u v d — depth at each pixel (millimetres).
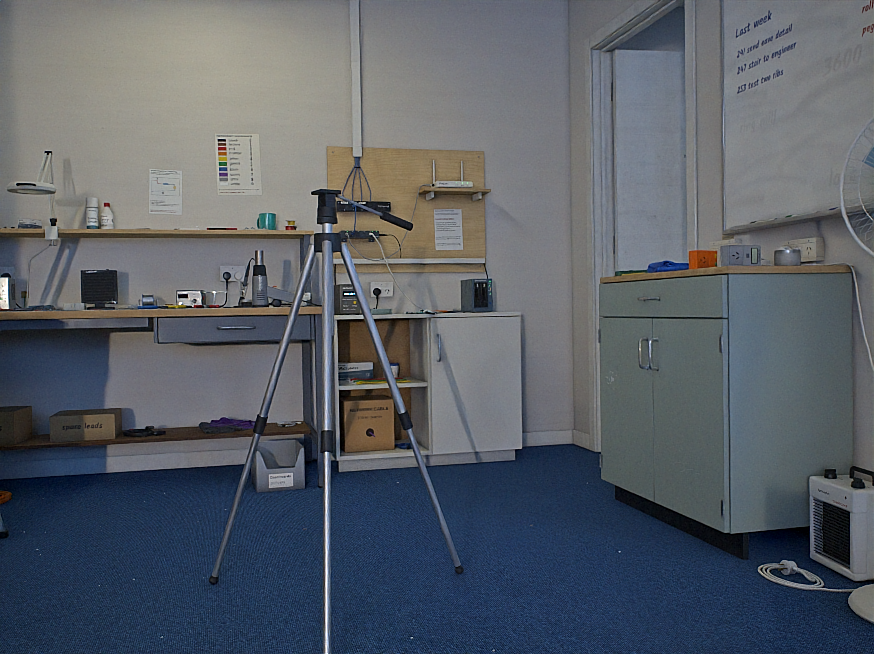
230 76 3968
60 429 3483
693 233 3259
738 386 2357
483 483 3471
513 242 4346
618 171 4125
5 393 3745
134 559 2483
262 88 4007
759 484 2381
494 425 3896
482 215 4288
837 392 2442
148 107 3877
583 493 3253
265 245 4024
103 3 3819
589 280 4188
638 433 2835
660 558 2403
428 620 1956
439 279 4248
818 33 2563
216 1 3946
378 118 4153
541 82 4369
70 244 3802
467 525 2805
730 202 3024
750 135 2902
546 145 4383
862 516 2150
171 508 3124
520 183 4350
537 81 4364
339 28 4096
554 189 4399
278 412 4054
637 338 2827
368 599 2105
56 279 3790
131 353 3878
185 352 3939
